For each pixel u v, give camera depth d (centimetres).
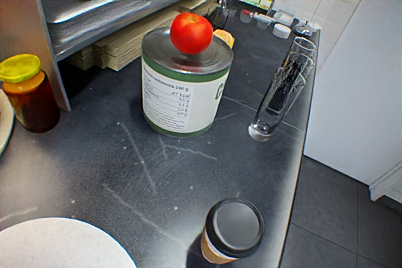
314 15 102.1
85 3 38.7
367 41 106.6
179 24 31.2
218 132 46.7
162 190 36.2
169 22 66.4
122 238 30.5
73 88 48.0
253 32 83.9
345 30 98.8
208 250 25.8
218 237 22.5
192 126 41.9
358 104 129.9
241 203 25.3
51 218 30.2
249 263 31.1
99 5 39.0
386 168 147.8
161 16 65.0
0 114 37.8
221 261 26.4
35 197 31.6
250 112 52.7
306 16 104.0
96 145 39.6
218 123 48.5
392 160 141.8
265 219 35.9
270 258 32.0
